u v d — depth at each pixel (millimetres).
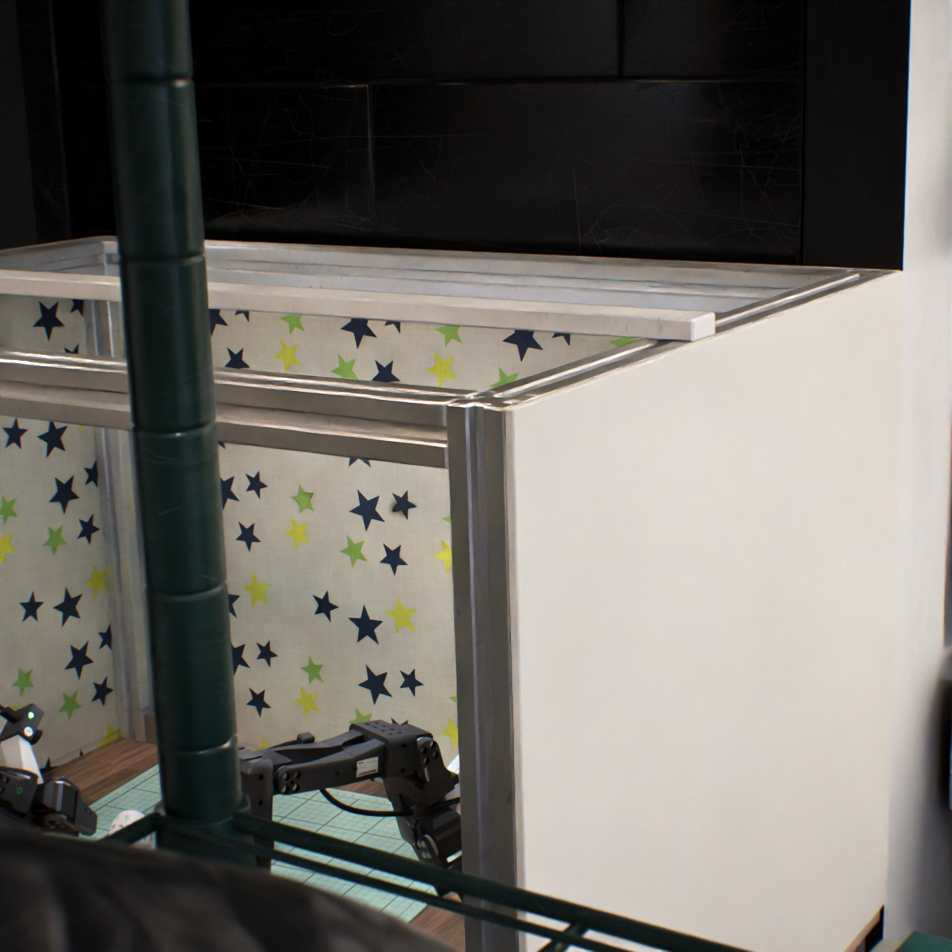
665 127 1667
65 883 192
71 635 2039
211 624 536
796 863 1451
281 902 208
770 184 1622
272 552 1983
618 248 1723
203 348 519
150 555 531
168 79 497
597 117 1704
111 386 1149
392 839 1825
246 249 1854
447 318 1292
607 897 1156
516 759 1041
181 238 507
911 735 1736
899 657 1679
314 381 1091
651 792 1197
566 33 1703
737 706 1309
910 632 1698
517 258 1693
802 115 1590
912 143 1555
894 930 1759
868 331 1461
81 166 2094
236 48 1926
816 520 1406
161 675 540
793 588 1380
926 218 1607
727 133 1634
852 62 1554
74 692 2053
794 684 1404
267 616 2009
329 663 1975
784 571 1360
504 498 1004
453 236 1826
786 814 1420
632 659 1150
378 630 1926
